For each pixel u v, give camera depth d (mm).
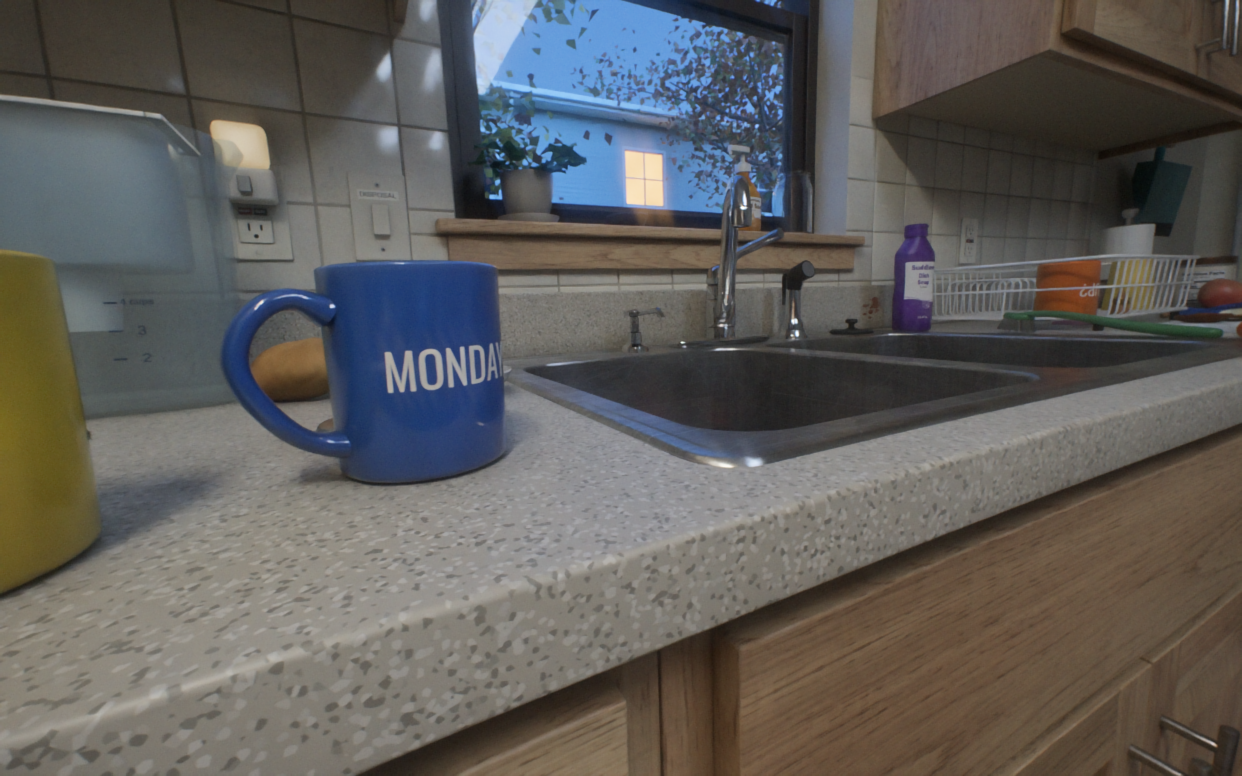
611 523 175
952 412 303
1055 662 335
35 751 97
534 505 194
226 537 176
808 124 1118
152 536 180
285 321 620
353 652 120
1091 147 1492
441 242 713
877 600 240
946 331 982
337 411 224
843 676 234
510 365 657
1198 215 1925
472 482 222
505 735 165
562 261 785
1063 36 830
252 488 225
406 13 664
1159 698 430
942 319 1043
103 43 542
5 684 109
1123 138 1421
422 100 683
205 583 146
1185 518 415
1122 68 928
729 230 712
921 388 534
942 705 276
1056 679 338
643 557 156
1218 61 1065
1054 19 813
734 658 205
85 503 167
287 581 145
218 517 194
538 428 318
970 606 280
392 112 668
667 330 879
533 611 141
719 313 805
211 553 164
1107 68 905
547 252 773
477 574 144
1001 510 255
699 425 783
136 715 103
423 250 703
